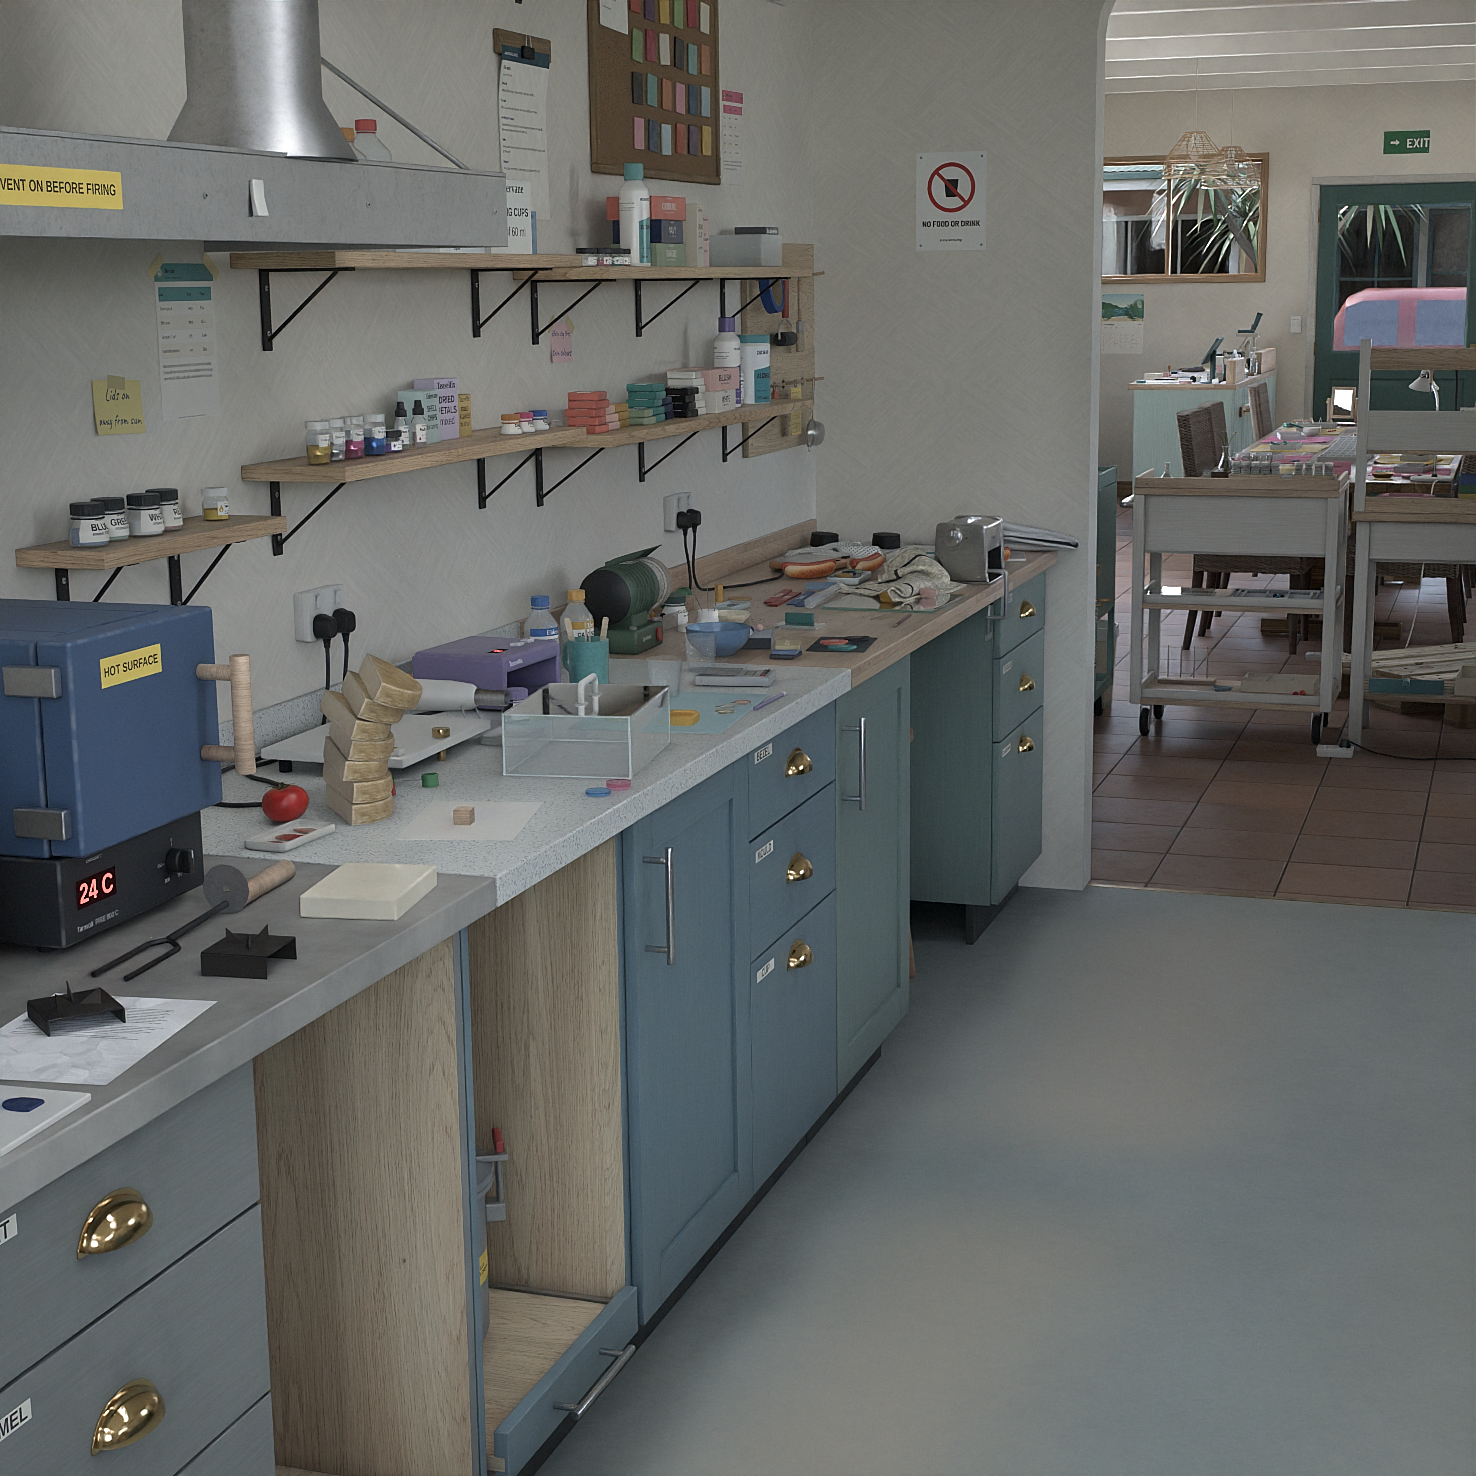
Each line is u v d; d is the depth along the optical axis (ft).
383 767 9.706
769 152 18.172
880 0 18.865
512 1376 10.058
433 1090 8.941
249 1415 7.382
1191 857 20.801
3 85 9.082
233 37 8.229
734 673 12.784
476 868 8.875
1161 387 45.911
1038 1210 12.986
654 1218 10.904
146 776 7.949
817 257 19.436
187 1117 6.940
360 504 12.054
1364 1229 12.672
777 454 18.760
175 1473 7.003
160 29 10.092
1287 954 17.800
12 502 9.270
